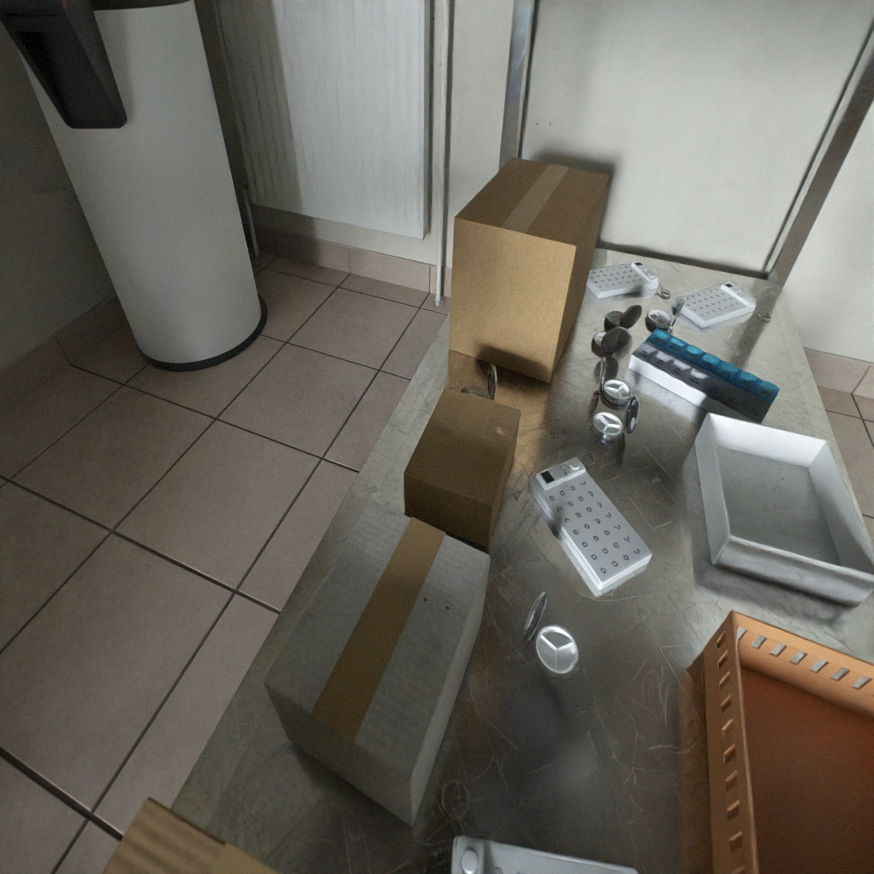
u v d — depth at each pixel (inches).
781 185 40.49
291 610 20.87
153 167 37.65
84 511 36.16
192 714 26.90
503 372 32.51
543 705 18.43
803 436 25.82
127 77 34.17
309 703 14.22
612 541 22.84
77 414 43.37
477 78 44.83
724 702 17.11
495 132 46.75
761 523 24.21
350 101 47.71
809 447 26.06
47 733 26.15
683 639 20.26
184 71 36.87
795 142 38.65
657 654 19.82
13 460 39.50
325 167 52.67
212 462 39.71
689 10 36.85
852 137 34.92
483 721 18.03
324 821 15.92
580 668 19.39
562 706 18.42
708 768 17.11
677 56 38.56
